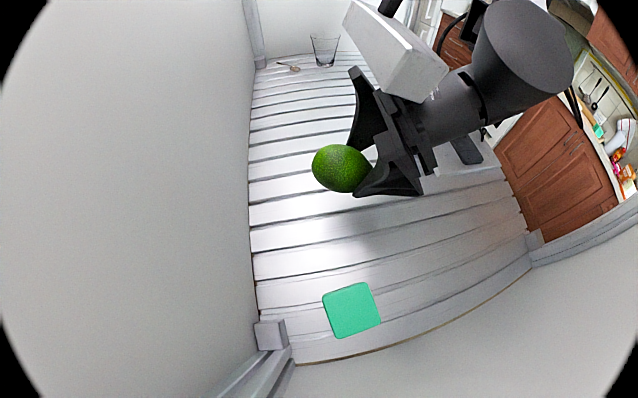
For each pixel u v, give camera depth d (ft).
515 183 3.365
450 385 0.291
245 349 0.570
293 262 0.943
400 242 0.979
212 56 0.657
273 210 1.062
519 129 2.849
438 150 1.188
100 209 0.179
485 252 0.966
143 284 0.248
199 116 0.577
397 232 1.002
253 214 1.052
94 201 0.167
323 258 0.951
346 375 0.556
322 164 0.654
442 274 0.895
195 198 0.522
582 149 1.283
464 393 0.230
